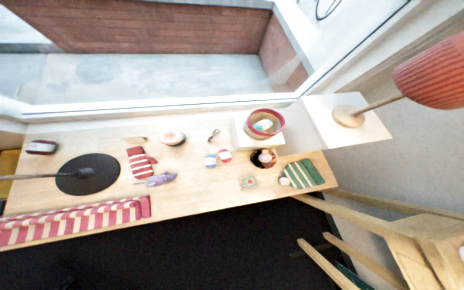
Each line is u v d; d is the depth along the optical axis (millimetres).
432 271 291
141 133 582
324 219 967
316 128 350
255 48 1427
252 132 403
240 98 713
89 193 472
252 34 1265
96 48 1195
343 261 888
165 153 564
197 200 516
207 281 771
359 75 435
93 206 448
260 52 1435
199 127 625
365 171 643
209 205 515
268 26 1183
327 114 364
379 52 375
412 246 309
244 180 548
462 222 296
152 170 524
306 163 601
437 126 409
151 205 492
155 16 1015
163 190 514
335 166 805
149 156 540
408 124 469
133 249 782
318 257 719
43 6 874
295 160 624
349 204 766
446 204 424
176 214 492
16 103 520
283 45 1038
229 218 897
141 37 1154
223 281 779
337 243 811
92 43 1147
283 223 926
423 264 303
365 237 714
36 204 453
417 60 195
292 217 946
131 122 594
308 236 916
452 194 409
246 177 554
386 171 560
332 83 531
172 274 763
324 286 828
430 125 422
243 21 1137
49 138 531
